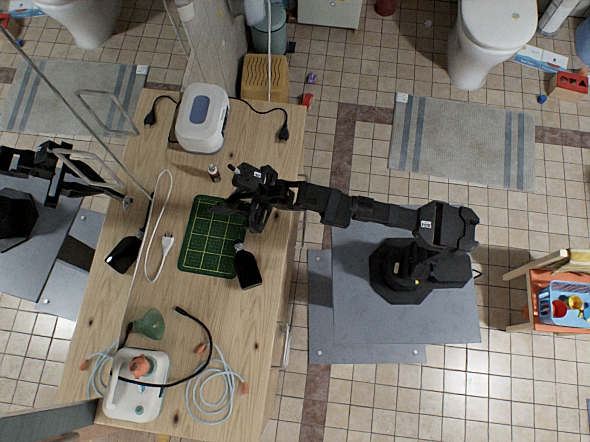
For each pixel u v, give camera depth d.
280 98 2.296
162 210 1.298
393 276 1.224
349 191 2.248
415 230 0.881
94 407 1.119
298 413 1.915
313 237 2.171
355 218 0.880
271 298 1.220
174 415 1.123
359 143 2.336
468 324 1.261
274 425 1.899
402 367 1.975
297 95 2.431
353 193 2.245
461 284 1.290
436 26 2.585
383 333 1.254
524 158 2.303
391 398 1.934
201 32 1.636
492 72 2.482
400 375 1.965
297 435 1.886
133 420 1.040
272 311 1.208
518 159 2.301
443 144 2.329
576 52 2.529
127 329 1.183
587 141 2.341
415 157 2.304
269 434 1.888
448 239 0.877
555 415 1.908
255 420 1.120
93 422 1.123
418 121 2.373
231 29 2.085
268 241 1.272
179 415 1.124
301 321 2.041
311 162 2.301
